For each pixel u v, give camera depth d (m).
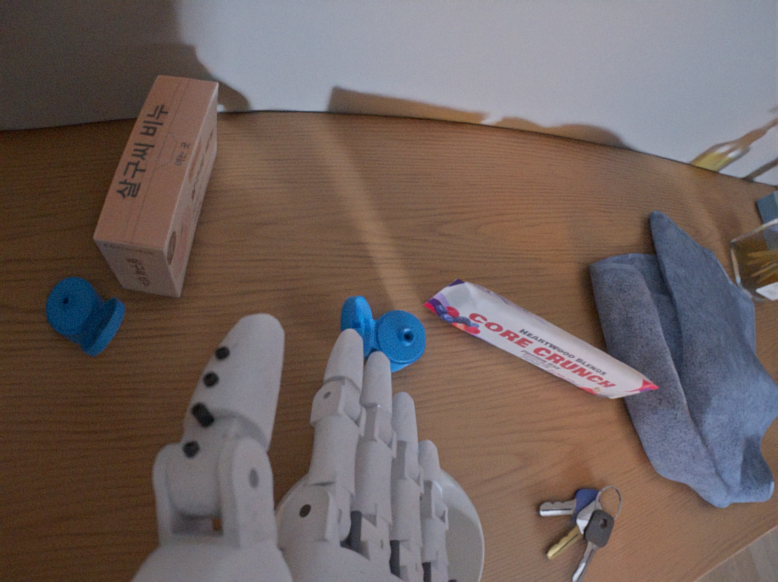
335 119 0.283
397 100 0.285
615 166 0.363
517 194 0.311
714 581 1.334
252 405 0.068
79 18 0.164
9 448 0.170
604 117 0.329
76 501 0.174
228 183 0.247
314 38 0.219
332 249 0.255
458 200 0.293
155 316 0.214
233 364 0.072
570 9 0.213
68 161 0.219
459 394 0.253
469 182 0.300
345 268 0.254
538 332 0.232
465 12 0.214
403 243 0.270
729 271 0.388
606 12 0.215
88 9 0.161
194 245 0.231
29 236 0.201
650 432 0.263
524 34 0.234
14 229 0.199
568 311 0.295
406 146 0.293
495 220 0.298
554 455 0.260
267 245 0.244
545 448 0.260
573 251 0.313
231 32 0.202
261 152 0.259
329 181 0.268
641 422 0.268
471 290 0.224
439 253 0.276
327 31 0.216
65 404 0.186
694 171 0.419
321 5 0.197
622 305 0.277
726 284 0.368
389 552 0.121
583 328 0.295
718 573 1.351
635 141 0.370
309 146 0.271
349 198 0.268
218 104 0.254
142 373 0.204
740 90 0.293
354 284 0.253
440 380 0.252
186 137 0.181
